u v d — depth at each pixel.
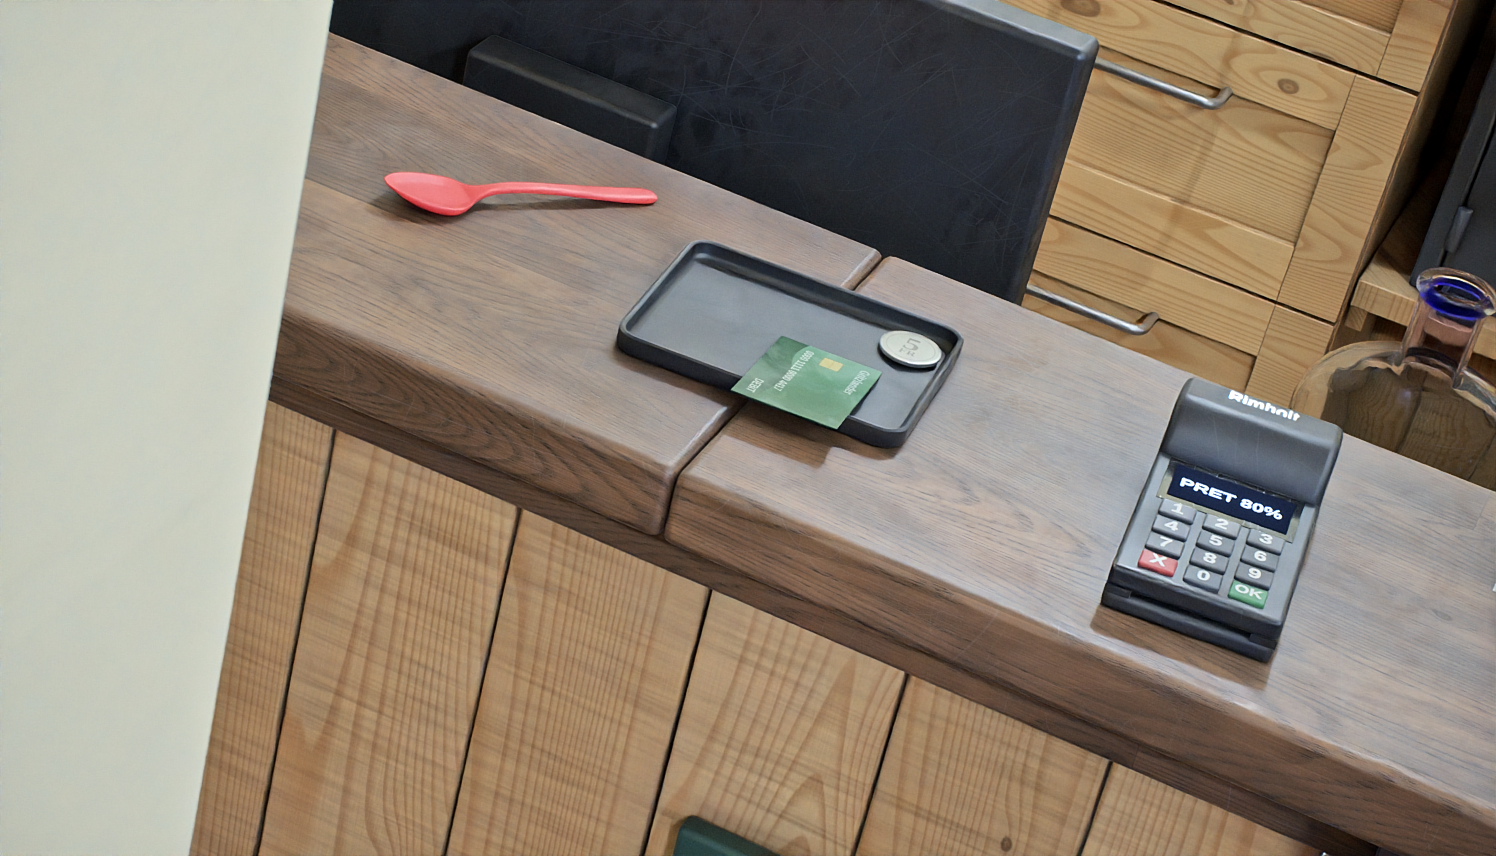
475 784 1.802
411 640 1.779
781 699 1.700
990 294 1.856
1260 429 1.594
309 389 1.599
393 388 1.578
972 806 1.681
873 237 1.870
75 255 0.415
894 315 1.690
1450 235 3.190
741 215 1.764
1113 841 1.656
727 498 1.531
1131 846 1.653
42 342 0.416
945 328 1.684
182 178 0.435
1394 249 3.301
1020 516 1.568
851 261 1.747
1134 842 1.651
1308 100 3.150
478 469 1.700
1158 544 1.522
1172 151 3.233
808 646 1.680
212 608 0.503
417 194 1.691
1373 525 1.631
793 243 1.750
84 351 0.428
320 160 1.715
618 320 1.642
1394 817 1.463
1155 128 3.230
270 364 0.487
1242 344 3.281
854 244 1.763
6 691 0.446
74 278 0.417
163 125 0.424
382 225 1.672
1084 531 1.569
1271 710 1.476
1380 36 3.097
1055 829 1.667
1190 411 1.599
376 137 1.750
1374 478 1.670
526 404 1.558
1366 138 3.143
